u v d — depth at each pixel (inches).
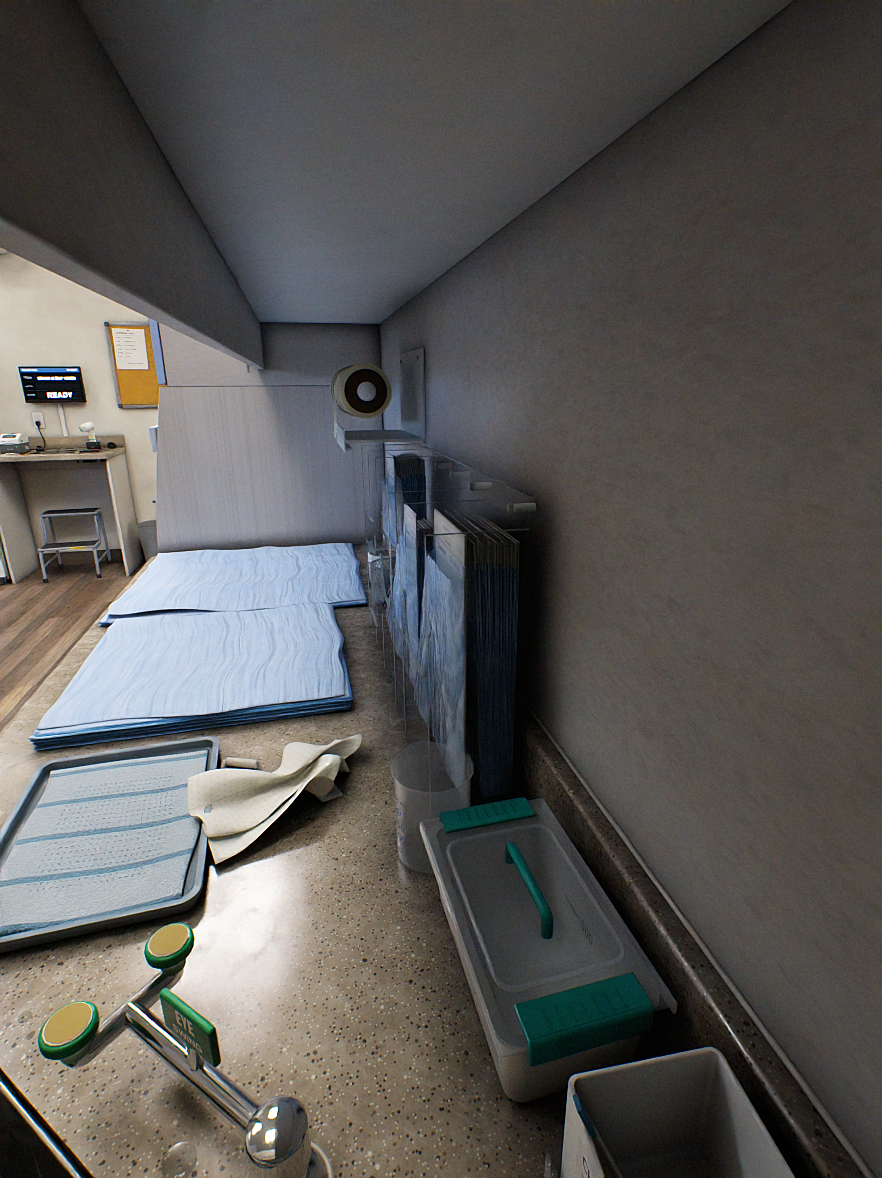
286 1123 12.48
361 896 20.89
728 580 13.03
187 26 10.75
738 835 13.37
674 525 14.80
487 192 20.08
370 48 11.50
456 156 16.92
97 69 10.82
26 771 27.87
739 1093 11.72
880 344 9.24
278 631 41.09
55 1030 13.77
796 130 10.42
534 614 24.73
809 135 10.18
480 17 10.56
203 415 60.57
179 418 60.16
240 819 24.00
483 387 29.08
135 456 185.89
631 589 17.04
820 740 10.95
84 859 22.21
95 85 10.62
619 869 17.43
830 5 9.61
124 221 11.83
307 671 35.29
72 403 177.79
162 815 24.45
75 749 29.55
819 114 9.96
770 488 11.65
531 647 25.39
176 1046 14.26
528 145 16.18
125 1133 14.28
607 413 17.58
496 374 27.04
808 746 11.23
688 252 13.48
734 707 13.17
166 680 34.37
